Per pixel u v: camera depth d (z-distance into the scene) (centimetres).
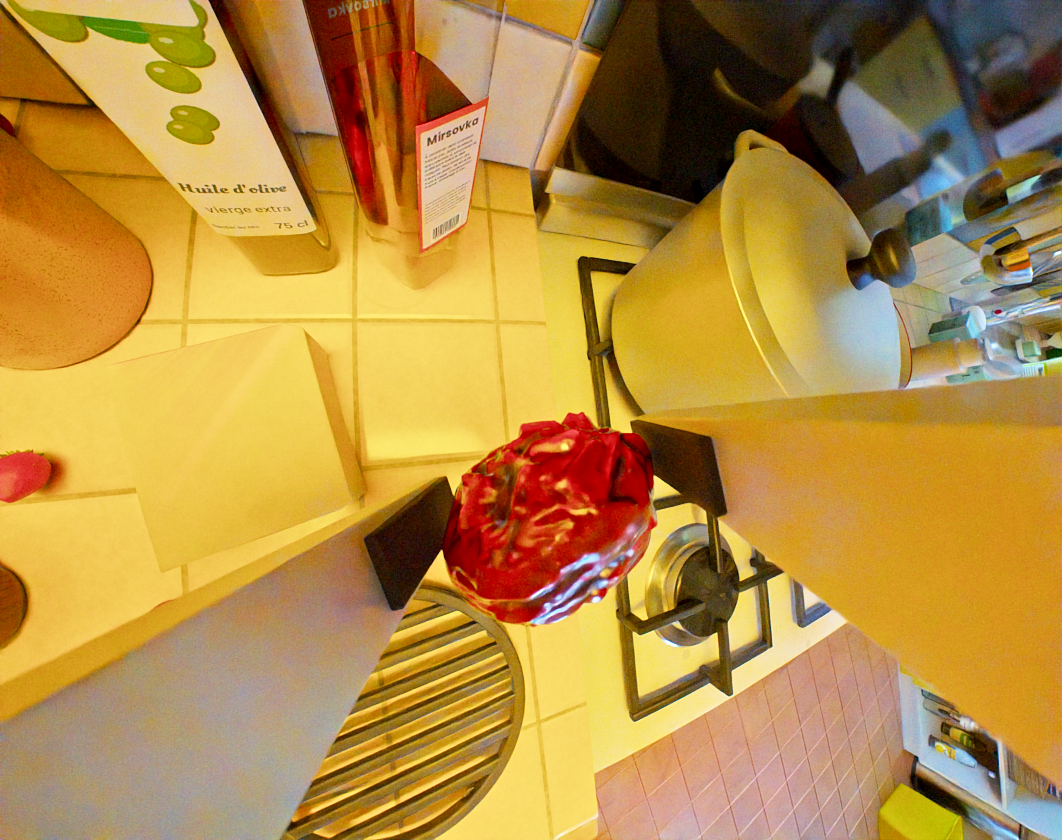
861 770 169.4
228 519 14.8
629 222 32.9
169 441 14.2
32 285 11.8
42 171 11.8
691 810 124.2
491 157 26.7
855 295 18.5
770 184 18.4
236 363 15.5
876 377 19.3
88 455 15.7
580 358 32.9
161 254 18.1
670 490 34.9
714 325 18.6
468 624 20.8
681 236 21.1
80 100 16.5
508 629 23.2
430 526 5.4
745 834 133.0
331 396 19.1
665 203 31.7
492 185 27.3
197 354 14.9
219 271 19.2
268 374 16.0
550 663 23.9
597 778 111.7
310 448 16.4
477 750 19.7
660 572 32.8
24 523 14.3
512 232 27.4
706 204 19.4
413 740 18.5
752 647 35.4
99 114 17.4
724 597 32.8
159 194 18.3
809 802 150.4
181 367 14.6
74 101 16.4
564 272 33.6
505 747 20.3
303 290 21.0
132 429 13.6
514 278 26.9
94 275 14.0
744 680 35.8
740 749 137.3
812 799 151.5
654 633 32.2
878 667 185.5
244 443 15.3
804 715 155.4
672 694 30.4
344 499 16.8
